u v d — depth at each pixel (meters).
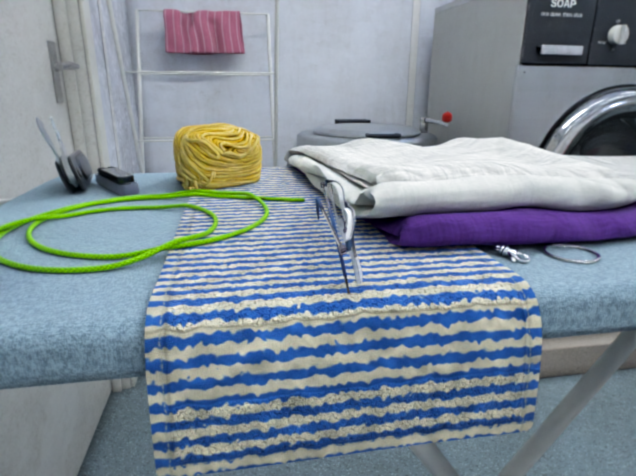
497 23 1.409
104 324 0.199
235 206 0.373
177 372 0.195
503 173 0.336
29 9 1.035
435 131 1.889
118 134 1.539
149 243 0.296
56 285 0.233
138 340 0.198
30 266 0.249
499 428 0.231
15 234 0.312
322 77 1.942
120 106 1.583
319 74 1.936
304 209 0.365
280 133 1.982
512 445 1.311
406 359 0.213
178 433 0.200
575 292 0.235
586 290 0.237
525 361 0.223
